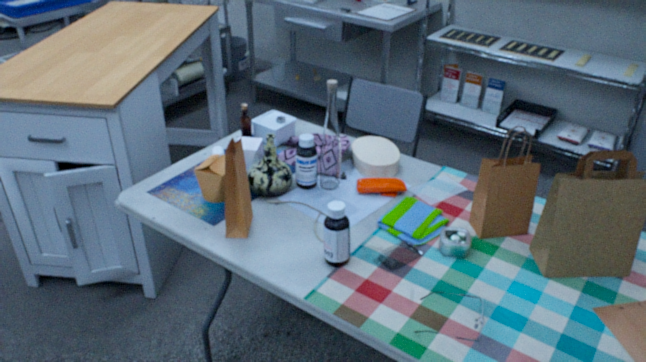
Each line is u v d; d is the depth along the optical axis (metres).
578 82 3.148
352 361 2.054
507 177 1.412
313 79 3.893
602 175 1.307
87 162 1.982
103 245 2.136
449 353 1.156
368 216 1.571
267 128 1.878
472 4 3.311
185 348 2.093
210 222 1.533
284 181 1.624
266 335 2.154
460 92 3.543
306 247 1.448
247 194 1.490
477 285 1.333
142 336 2.140
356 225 1.534
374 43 3.829
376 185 1.648
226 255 1.416
